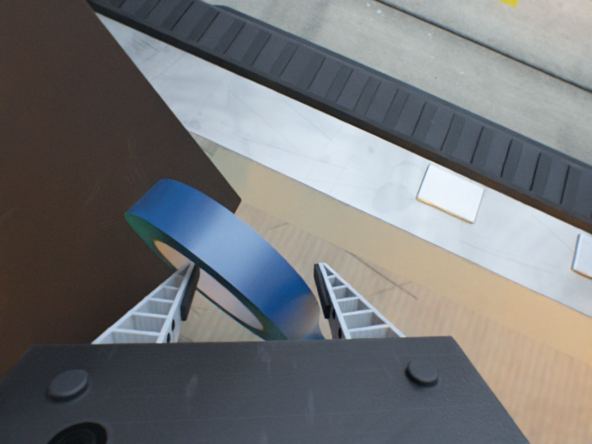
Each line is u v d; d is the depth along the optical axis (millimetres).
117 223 224
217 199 304
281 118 372
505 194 367
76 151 190
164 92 371
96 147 199
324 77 484
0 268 173
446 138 466
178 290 133
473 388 69
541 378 311
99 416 58
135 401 61
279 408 62
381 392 67
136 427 56
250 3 1228
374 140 373
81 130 189
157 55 385
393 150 371
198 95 373
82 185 198
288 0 1246
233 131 363
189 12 501
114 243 226
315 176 355
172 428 57
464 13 1297
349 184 355
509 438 59
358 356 75
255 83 383
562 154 686
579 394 310
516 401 304
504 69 1229
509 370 311
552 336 324
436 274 333
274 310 135
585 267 345
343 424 60
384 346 78
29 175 173
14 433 54
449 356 77
